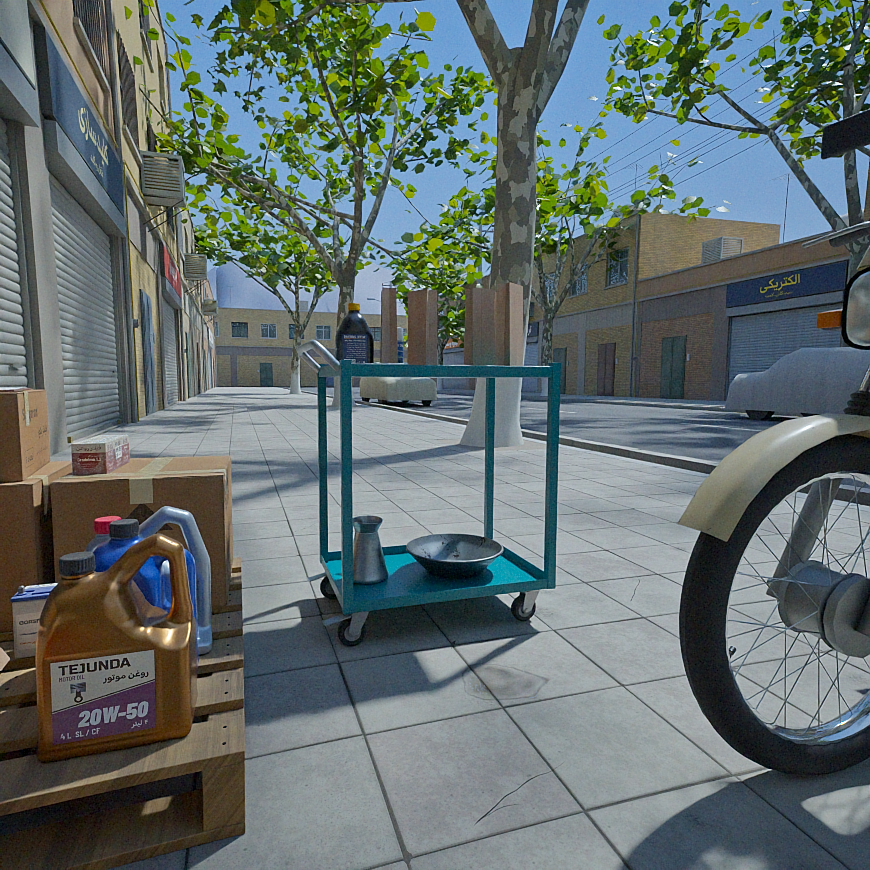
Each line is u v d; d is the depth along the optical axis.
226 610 1.444
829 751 1.026
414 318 1.713
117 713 0.883
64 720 0.865
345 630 1.492
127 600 0.895
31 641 1.187
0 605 1.295
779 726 1.013
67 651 0.856
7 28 4.399
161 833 0.879
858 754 1.041
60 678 0.858
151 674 0.892
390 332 1.673
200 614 1.214
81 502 1.327
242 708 1.029
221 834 0.888
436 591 1.521
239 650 1.205
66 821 0.908
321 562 1.832
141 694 0.890
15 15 4.586
